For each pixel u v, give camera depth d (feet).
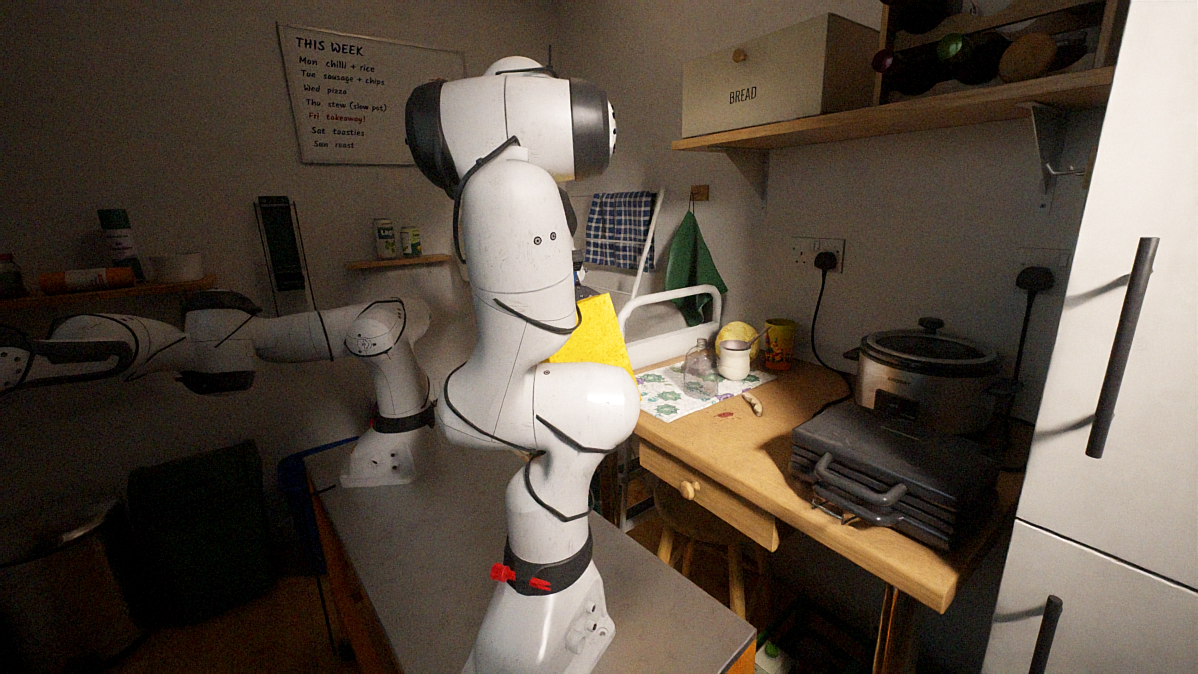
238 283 4.931
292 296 5.238
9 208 3.931
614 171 6.023
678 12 4.744
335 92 5.101
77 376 2.181
